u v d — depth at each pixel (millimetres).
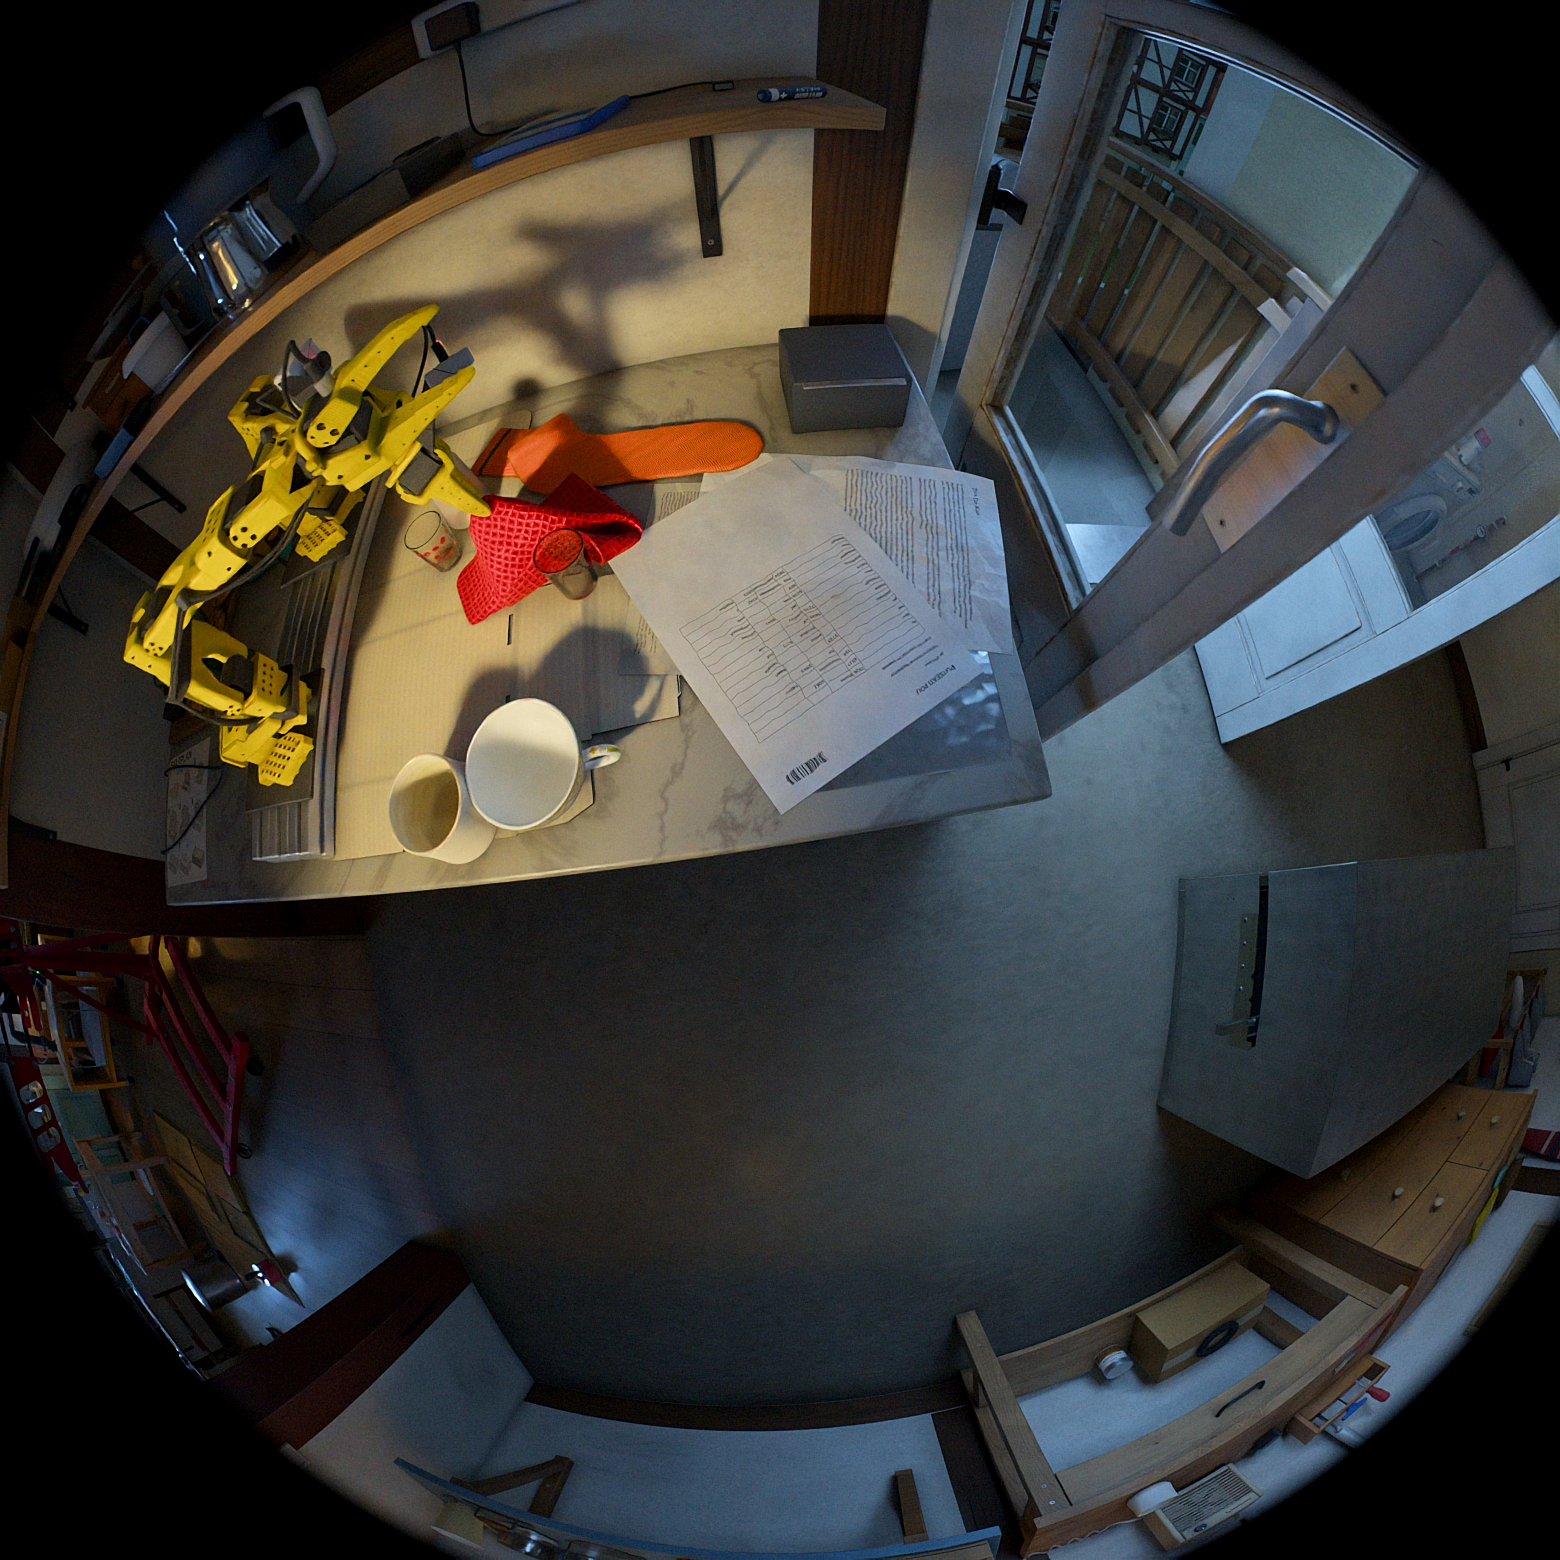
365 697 444
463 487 341
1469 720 1304
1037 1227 992
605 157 242
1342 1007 576
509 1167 998
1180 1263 929
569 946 1127
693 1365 866
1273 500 220
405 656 454
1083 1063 1090
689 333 512
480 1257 916
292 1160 904
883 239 403
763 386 530
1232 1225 853
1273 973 785
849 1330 918
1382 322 81
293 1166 898
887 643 462
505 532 400
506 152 115
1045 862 1186
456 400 496
